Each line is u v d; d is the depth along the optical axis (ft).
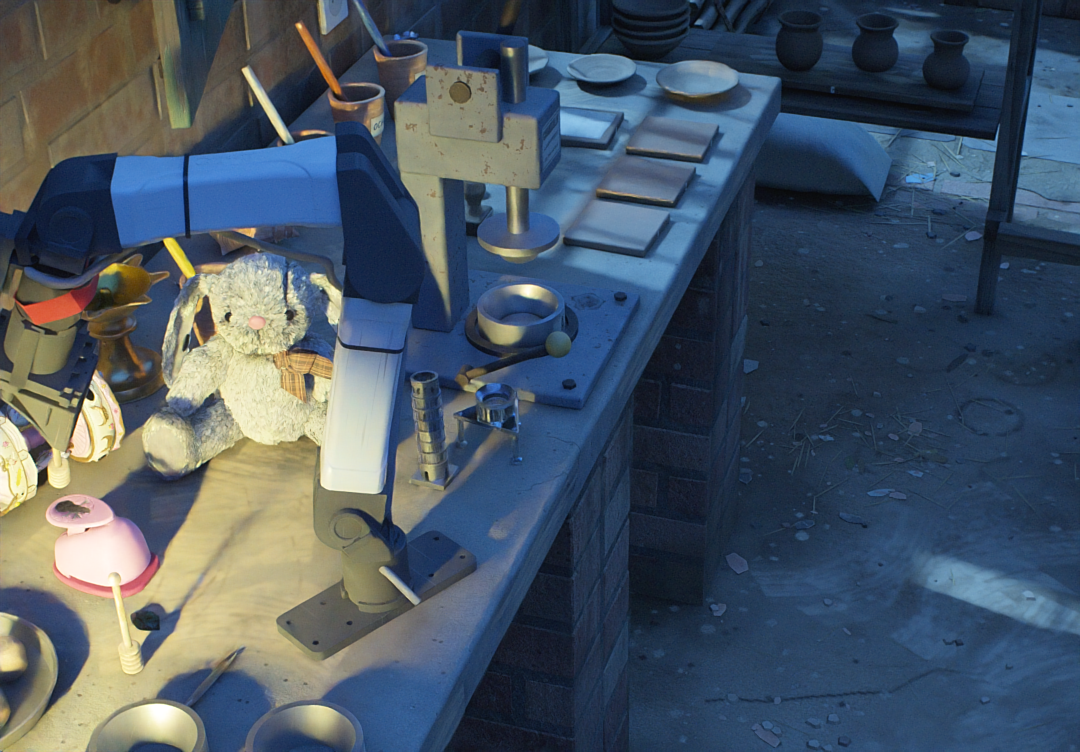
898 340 11.827
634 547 9.566
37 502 5.858
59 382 4.776
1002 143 11.277
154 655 5.235
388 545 5.150
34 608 5.417
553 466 5.965
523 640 6.992
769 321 12.023
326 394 5.946
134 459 6.046
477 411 5.961
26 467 5.657
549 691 7.127
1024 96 11.696
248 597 5.443
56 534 5.716
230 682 5.136
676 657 9.337
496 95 5.817
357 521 5.075
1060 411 11.127
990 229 11.502
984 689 9.091
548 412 6.225
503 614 5.505
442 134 5.971
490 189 7.615
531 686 7.144
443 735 5.111
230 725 4.992
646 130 7.979
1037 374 11.475
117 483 5.935
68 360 4.836
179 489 5.900
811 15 11.714
